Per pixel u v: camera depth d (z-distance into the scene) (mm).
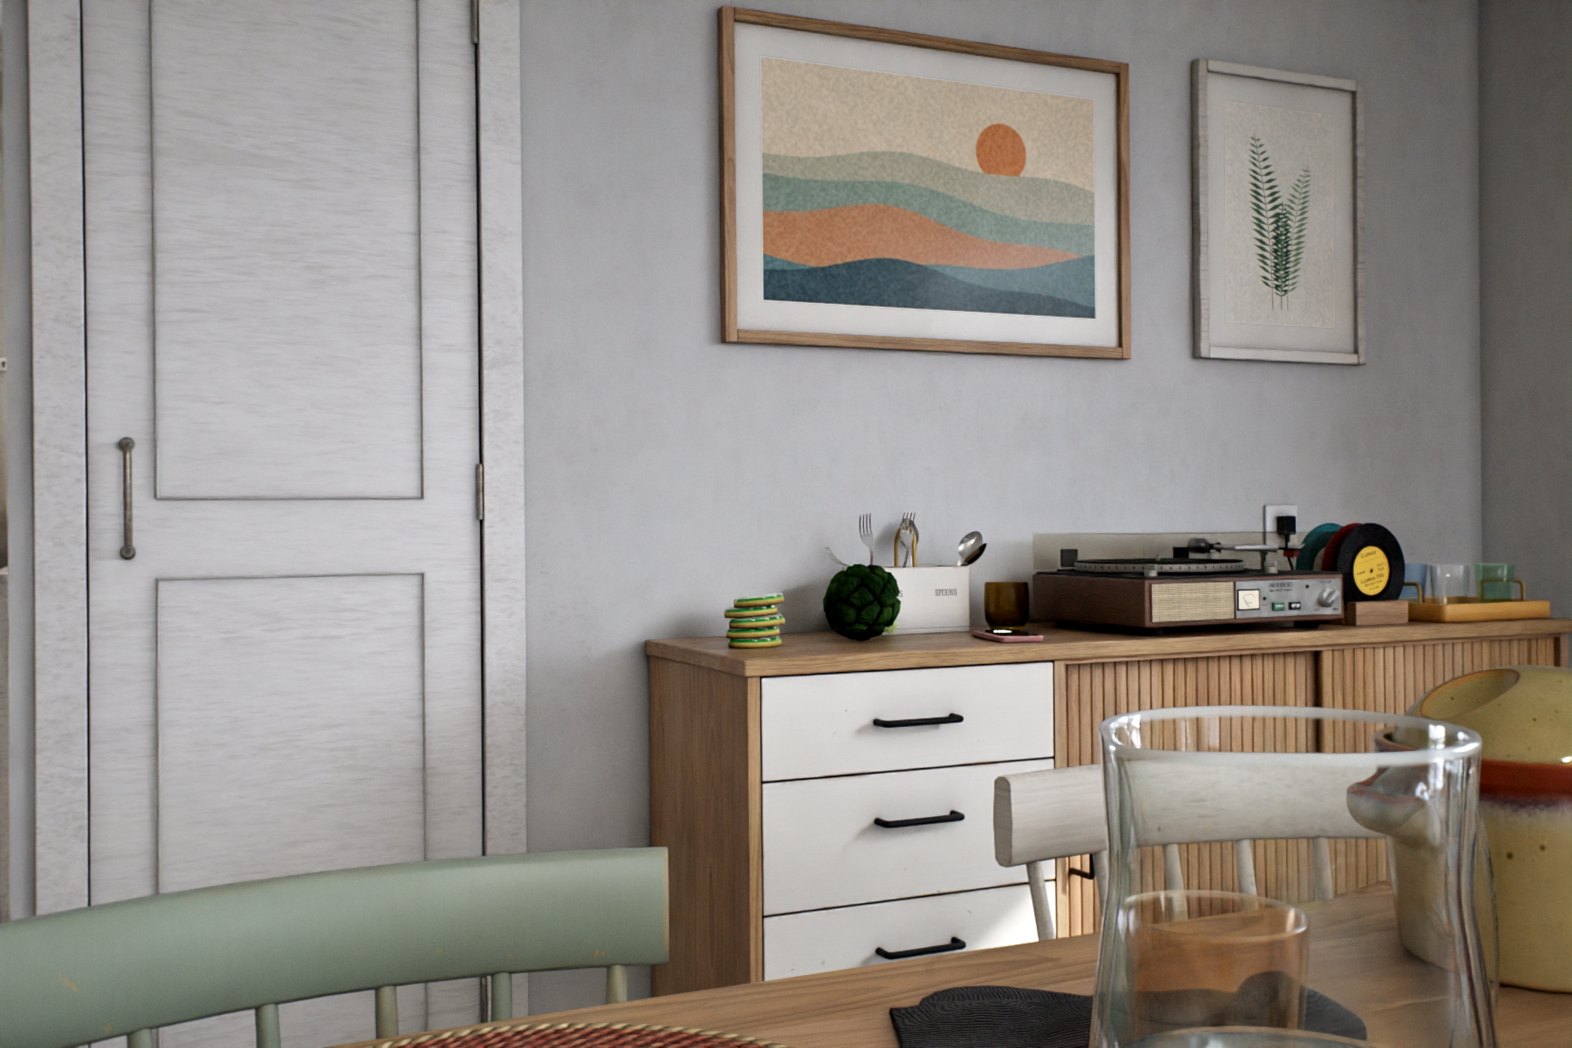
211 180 2301
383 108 2408
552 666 2513
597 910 891
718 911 2288
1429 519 3341
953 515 2837
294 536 2347
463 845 2453
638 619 2576
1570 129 3200
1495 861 791
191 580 2285
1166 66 3050
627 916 893
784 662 2196
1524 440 3304
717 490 2638
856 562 2751
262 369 2329
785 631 2691
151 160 2265
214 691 2298
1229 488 3110
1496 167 3366
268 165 2336
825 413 2727
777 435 2687
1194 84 3065
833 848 2236
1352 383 3251
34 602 2187
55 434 2197
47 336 2194
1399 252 3309
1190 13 3075
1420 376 3333
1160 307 3040
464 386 2458
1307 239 3185
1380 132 3288
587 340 2542
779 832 2199
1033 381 2913
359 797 2385
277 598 2336
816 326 2707
